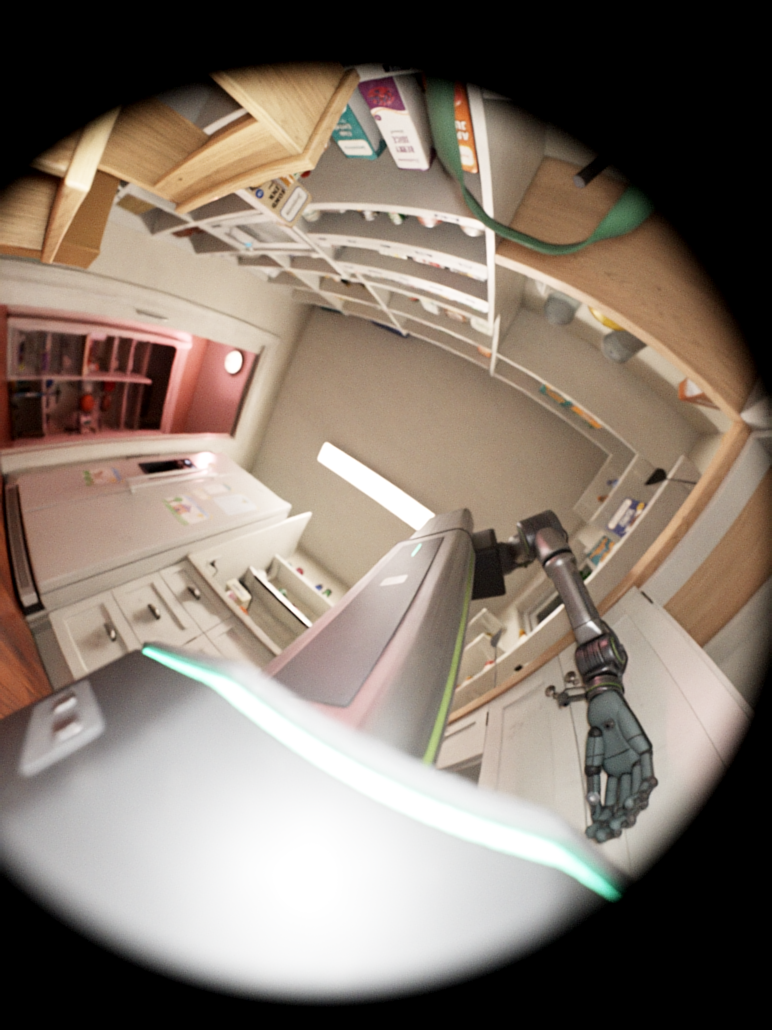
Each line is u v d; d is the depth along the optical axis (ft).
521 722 1.570
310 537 9.475
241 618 4.072
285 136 0.409
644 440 2.432
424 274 2.255
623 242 0.645
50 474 3.700
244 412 8.024
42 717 0.285
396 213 1.366
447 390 5.886
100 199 0.756
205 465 6.525
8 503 2.875
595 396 2.747
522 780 1.114
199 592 4.210
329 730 0.289
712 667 0.461
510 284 1.915
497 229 0.431
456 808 0.193
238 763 0.234
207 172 0.621
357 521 8.301
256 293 5.382
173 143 0.546
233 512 5.449
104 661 2.603
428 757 0.552
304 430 8.483
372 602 1.315
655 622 0.925
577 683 1.291
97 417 10.170
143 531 3.920
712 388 0.628
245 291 5.138
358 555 8.591
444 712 0.708
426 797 0.212
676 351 0.727
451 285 2.154
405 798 0.218
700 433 1.763
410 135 0.574
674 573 1.027
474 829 0.172
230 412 10.134
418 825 0.178
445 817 0.191
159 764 0.209
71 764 0.178
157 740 0.236
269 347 6.940
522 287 2.364
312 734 0.284
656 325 0.757
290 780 0.224
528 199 0.869
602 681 0.824
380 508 7.774
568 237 0.862
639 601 1.144
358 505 8.141
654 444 2.339
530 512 5.533
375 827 0.179
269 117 0.323
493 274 1.465
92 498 3.860
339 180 1.269
